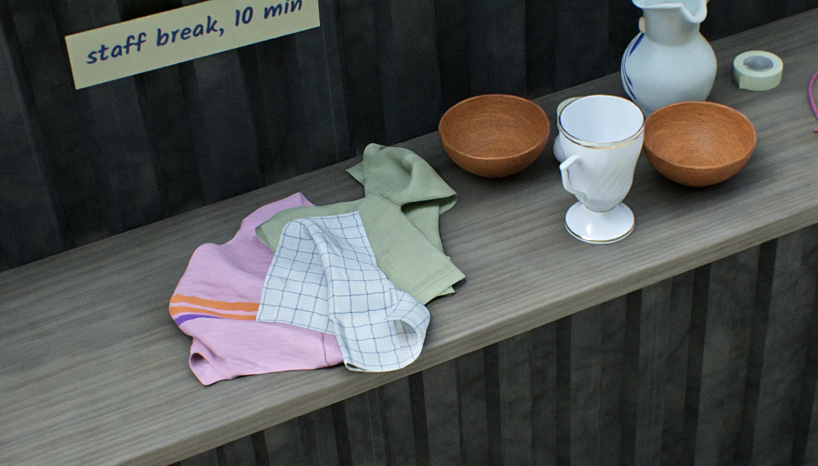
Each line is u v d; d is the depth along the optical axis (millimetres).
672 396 2182
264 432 1833
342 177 1611
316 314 1420
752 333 2174
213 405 1355
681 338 2112
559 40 1691
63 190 1529
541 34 1682
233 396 1362
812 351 2256
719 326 2103
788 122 1633
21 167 1470
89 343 1432
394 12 1556
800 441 2383
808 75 1701
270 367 1385
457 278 1451
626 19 1722
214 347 1385
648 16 1574
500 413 2007
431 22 1584
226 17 1470
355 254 1465
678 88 1591
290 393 1360
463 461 2052
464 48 1646
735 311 2130
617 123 1480
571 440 2108
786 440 2380
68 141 1498
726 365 2164
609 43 1733
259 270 1478
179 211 1606
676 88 1591
